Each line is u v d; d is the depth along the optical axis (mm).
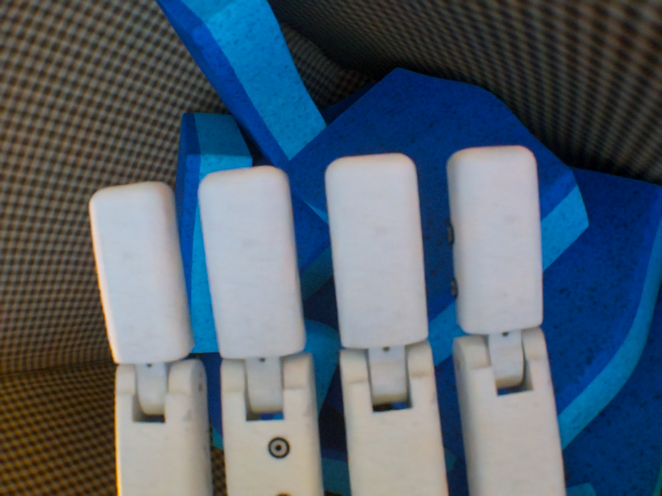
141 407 80
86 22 164
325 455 239
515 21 101
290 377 79
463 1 107
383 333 77
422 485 70
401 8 143
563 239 134
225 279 76
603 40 80
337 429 264
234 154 191
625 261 123
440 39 151
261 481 71
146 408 80
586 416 123
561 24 87
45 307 227
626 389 126
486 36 123
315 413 82
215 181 74
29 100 163
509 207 74
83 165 203
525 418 73
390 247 75
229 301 76
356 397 76
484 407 75
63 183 199
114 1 167
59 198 201
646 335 127
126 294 76
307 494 71
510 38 113
